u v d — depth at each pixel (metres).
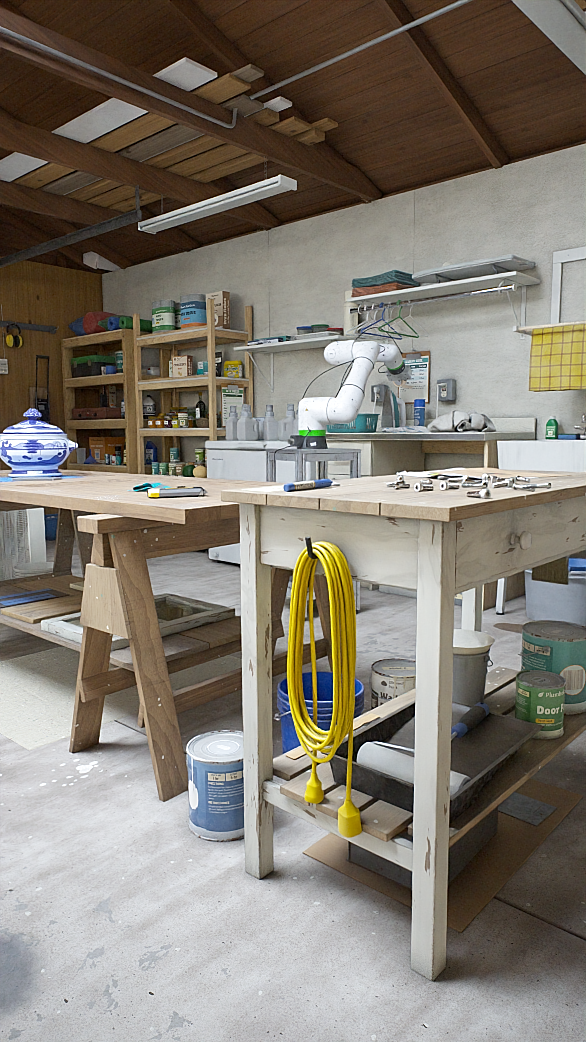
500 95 3.494
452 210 4.099
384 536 1.169
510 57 3.258
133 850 1.554
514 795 1.767
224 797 1.571
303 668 2.739
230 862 1.508
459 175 4.127
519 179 3.820
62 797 1.782
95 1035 1.078
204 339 5.518
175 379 5.254
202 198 4.524
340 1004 1.133
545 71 3.297
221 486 2.436
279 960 1.228
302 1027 1.090
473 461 4.166
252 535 1.362
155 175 4.247
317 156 4.000
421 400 4.190
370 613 3.558
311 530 1.275
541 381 3.459
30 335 6.019
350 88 3.660
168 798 1.766
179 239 5.496
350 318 4.521
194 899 1.390
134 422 5.688
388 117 3.811
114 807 1.733
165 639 2.259
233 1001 1.140
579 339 3.316
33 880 1.452
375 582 1.191
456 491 1.307
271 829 1.462
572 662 1.699
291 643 1.278
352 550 1.217
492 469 1.924
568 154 3.638
